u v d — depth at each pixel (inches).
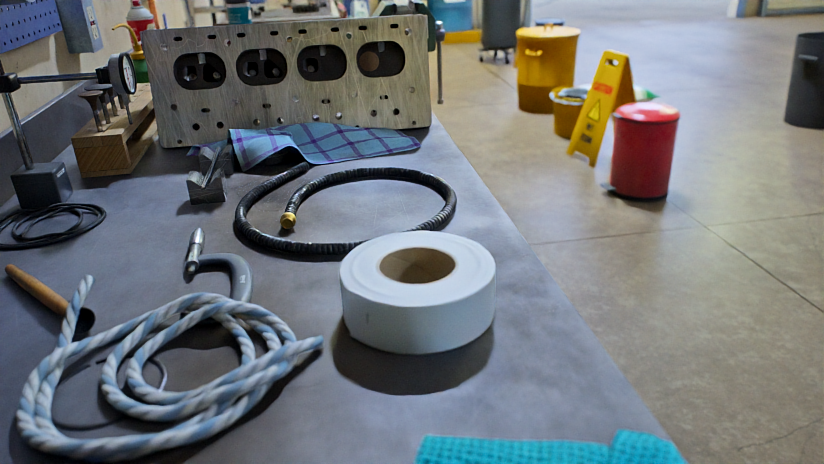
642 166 118.64
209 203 36.43
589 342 22.96
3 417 20.44
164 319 24.39
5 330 25.10
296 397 20.81
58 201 36.73
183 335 24.32
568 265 100.02
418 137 46.64
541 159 146.10
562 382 21.00
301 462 18.23
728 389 72.25
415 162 41.60
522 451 17.53
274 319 23.96
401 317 21.99
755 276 94.83
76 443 18.05
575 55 176.49
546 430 19.03
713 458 63.07
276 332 24.28
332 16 125.05
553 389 20.70
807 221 111.27
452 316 22.21
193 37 44.29
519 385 20.94
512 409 19.91
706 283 93.52
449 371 21.74
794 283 92.61
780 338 80.64
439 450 17.39
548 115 179.95
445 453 17.26
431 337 22.33
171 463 18.37
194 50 44.51
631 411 19.63
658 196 121.43
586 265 99.80
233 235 32.38
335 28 46.06
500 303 25.57
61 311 25.01
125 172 41.57
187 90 45.10
